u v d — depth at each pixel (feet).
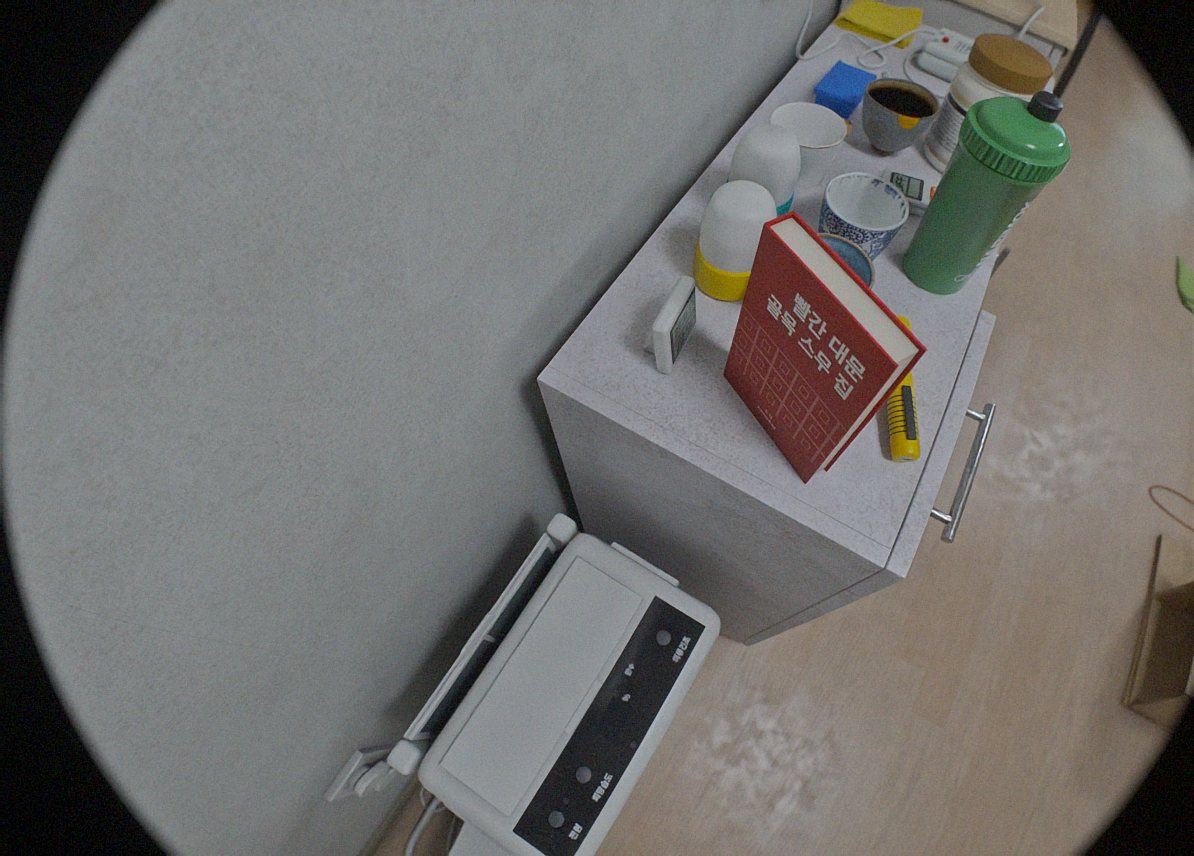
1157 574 3.647
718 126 2.444
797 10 2.591
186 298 0.792
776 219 1.159
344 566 1.530
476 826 1.689
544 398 1.818
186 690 1.149
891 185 1.775
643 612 1.980
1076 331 4.744
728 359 1.619
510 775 1.724
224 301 0.855
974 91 1.813
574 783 1.728
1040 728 3.281
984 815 3.064
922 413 1.631
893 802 3.143
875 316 1.051
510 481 2.316
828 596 1.838
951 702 3.398
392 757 1.766
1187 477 4.049
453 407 1.651
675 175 2.289
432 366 1.462
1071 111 6.416
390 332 1.257
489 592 2.768
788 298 1.200
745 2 2.027
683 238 1.972
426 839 3.103
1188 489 3.999
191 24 0.592
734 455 1.580
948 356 1.724
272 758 1.620
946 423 1.620
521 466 2.343
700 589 2.830
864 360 1.061
